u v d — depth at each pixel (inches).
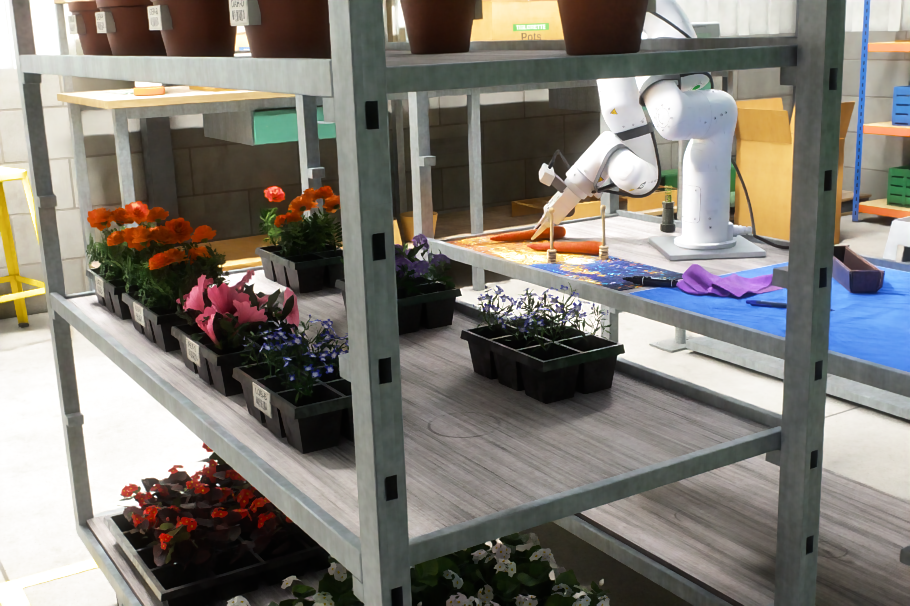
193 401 56.67
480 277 184.38
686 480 87.78
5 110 171.26
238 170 193.27
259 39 45.85
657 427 50.85
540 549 64.67
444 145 214.54
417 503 43.60
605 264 85.15
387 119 34.07
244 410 55.05
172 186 183.59
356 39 33.00
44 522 101.73
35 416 130.56
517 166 224.67
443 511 42.80
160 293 68.49
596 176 92.00
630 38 48.89
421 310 68.84
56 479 111.61
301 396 48.59
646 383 57.06
